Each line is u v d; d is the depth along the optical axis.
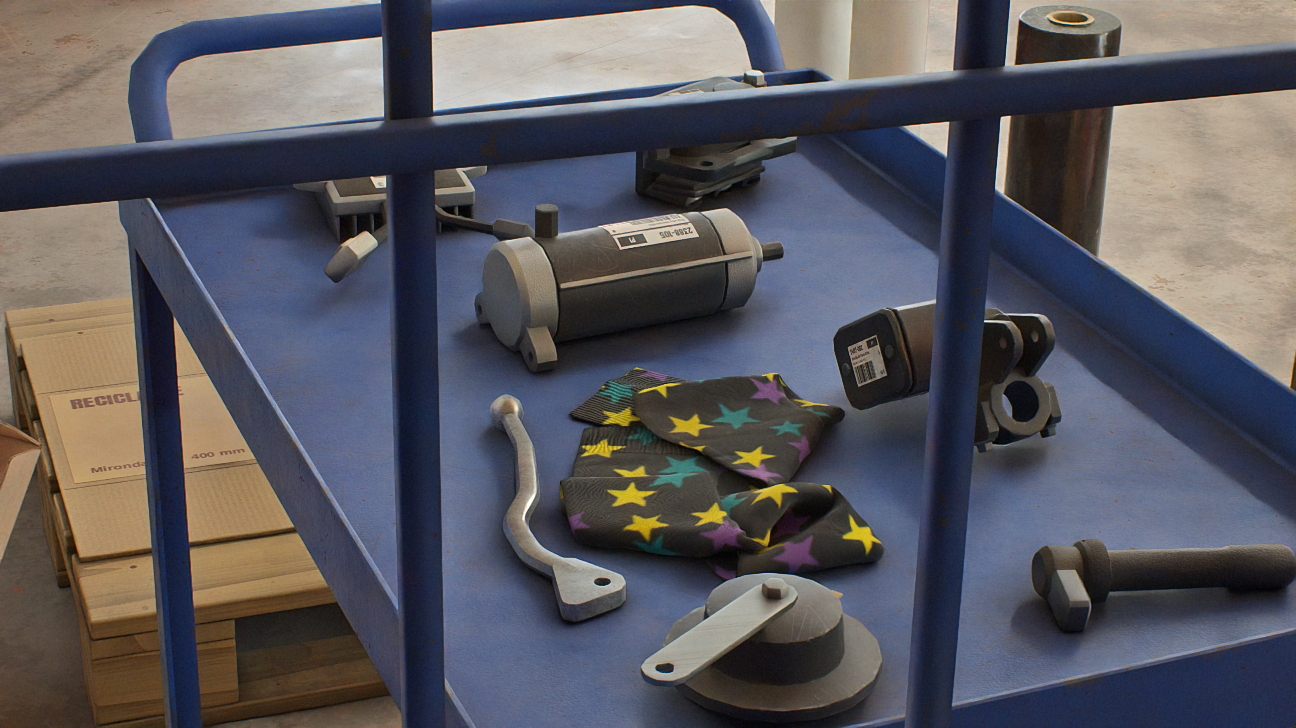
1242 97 4.396
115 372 2.908
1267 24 4.811
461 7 1.666
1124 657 1.095
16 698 2.538
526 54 4.548
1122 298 1.396
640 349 1.388
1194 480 1.253
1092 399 1.339
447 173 1.556
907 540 1.190
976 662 1.089
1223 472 1.262
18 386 2.971
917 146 1.601
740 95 0.205
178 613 1.706
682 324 1.421
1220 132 4.221
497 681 1.068
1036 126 2.595
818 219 1.576
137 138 1.579
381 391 1.332
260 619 2.691
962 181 0.218
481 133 0.197
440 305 1.439
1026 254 1.490
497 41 4.618
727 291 1.407
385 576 1.150
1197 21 4.820
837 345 1.314
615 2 1.707
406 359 0.208
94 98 4.279
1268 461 1.274
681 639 1.017
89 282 3.536
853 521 1.172
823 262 1.510
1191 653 1.023
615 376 1.355
